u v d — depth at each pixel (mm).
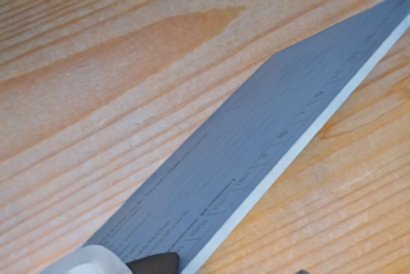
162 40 913
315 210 878
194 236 434
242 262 867
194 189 517
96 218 875
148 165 886
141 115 896
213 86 903
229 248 869
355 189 882
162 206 538
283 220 875
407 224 875
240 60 909
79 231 872
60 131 893
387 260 868
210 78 905
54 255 867
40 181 882
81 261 296
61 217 875
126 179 883
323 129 895
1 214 875
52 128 893
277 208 878
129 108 898
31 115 896
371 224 875
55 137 891
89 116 896
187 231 450
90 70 906
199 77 905
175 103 899
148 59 909
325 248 870
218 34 915
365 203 879
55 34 914
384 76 907
